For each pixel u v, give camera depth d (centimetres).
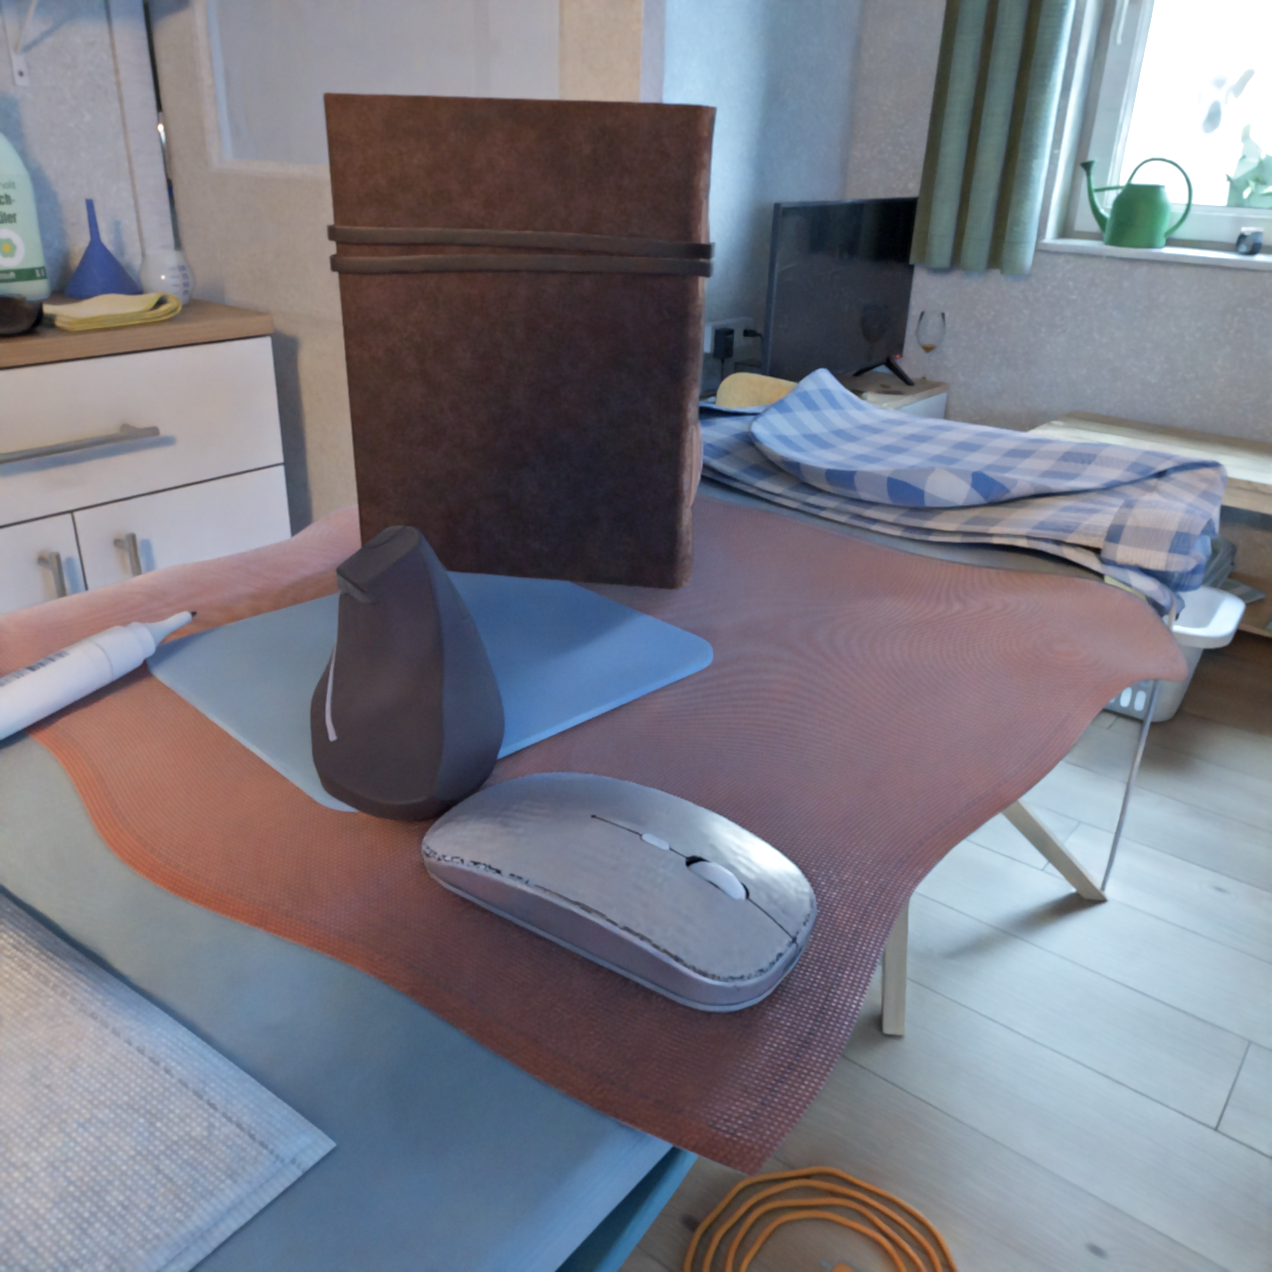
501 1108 24.1
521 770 36.6
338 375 156.0
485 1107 24.1
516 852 28.9
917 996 155.8
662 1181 27.4
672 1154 27.9
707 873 27.8
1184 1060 146.5
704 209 43.9
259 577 50.8
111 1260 20.1
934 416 309.9
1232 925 172.4
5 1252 20.1
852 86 305.8
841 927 29.8
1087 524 56.0
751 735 39.3
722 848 29.0
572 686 41.5
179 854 31.8
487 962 28.1
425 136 43.7
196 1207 21.2
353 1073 24.8
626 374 46.6
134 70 156.5
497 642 44.8
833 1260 118.7
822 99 296.1
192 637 44.3
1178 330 276.1
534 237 44.6
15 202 140.9
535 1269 21.5
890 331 304.6
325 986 27.3
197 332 137.2
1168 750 222.2
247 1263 20.6
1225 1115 138.4
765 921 27.3
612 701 40.5
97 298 141.3
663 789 35.9
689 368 46.2
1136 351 283.7
